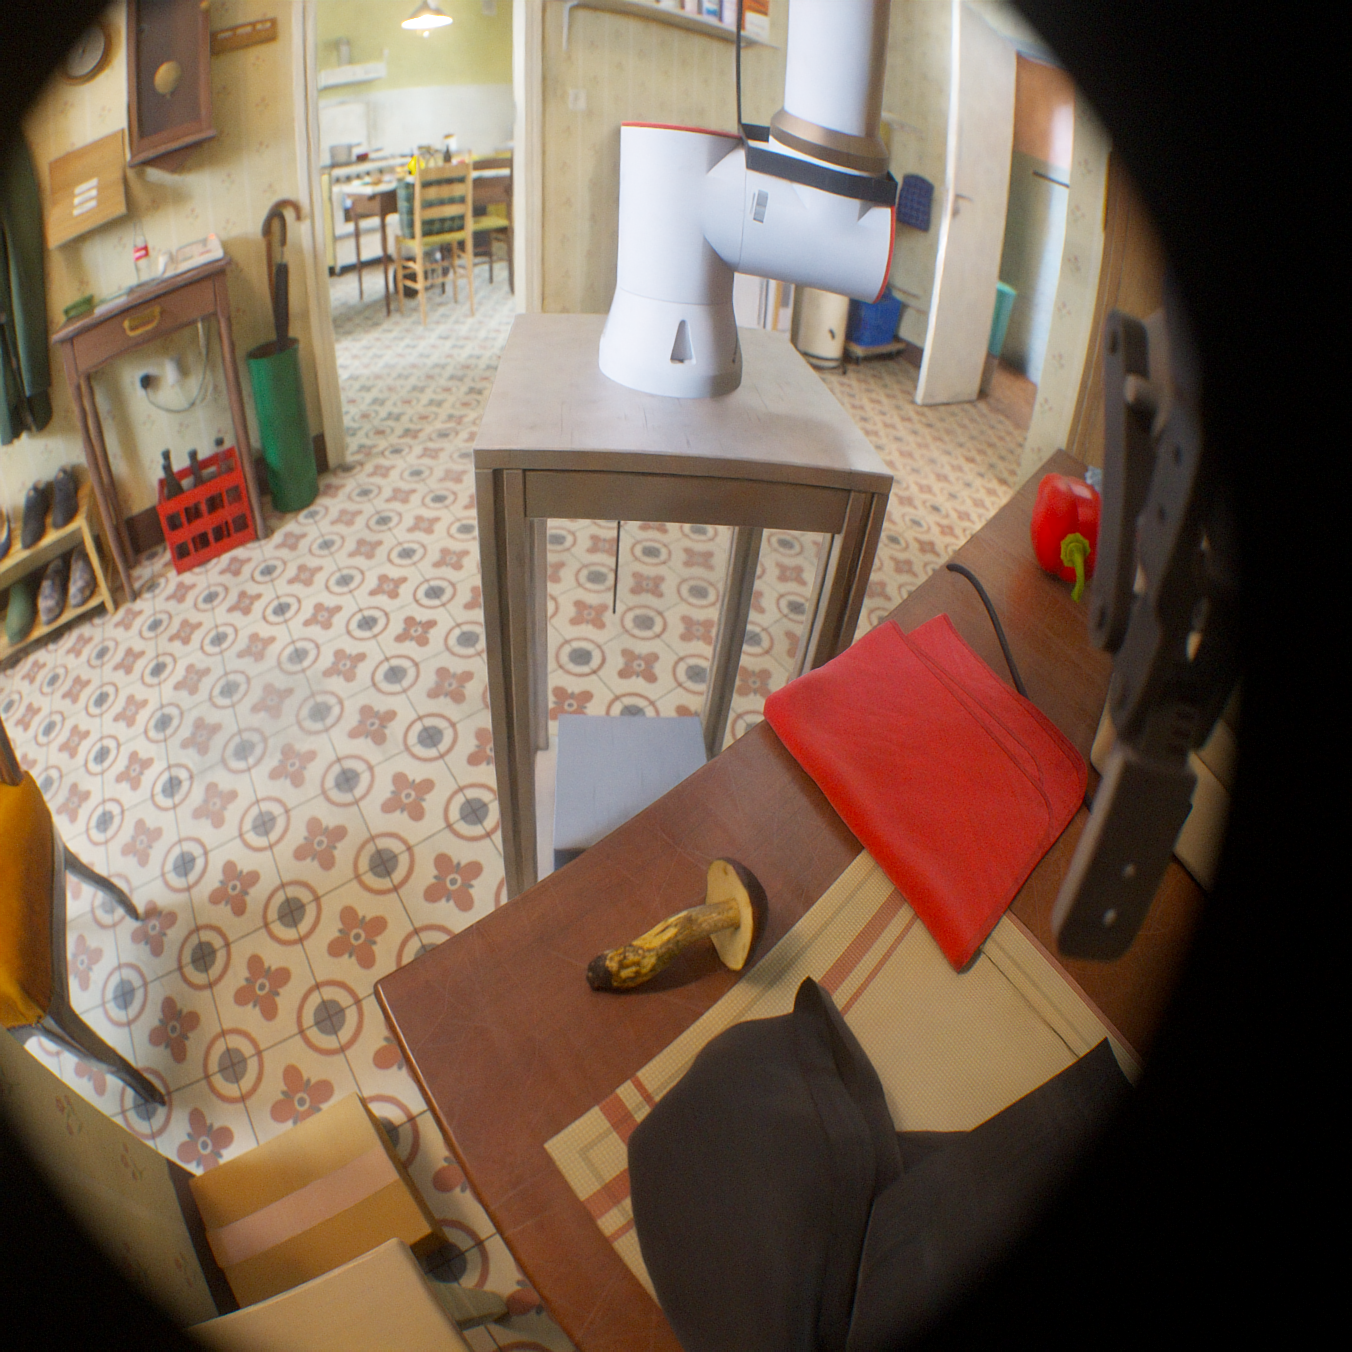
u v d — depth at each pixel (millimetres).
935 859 230
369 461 2225
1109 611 82
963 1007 186
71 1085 678
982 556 413
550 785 1046
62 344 1174
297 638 1537
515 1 1736
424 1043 193
